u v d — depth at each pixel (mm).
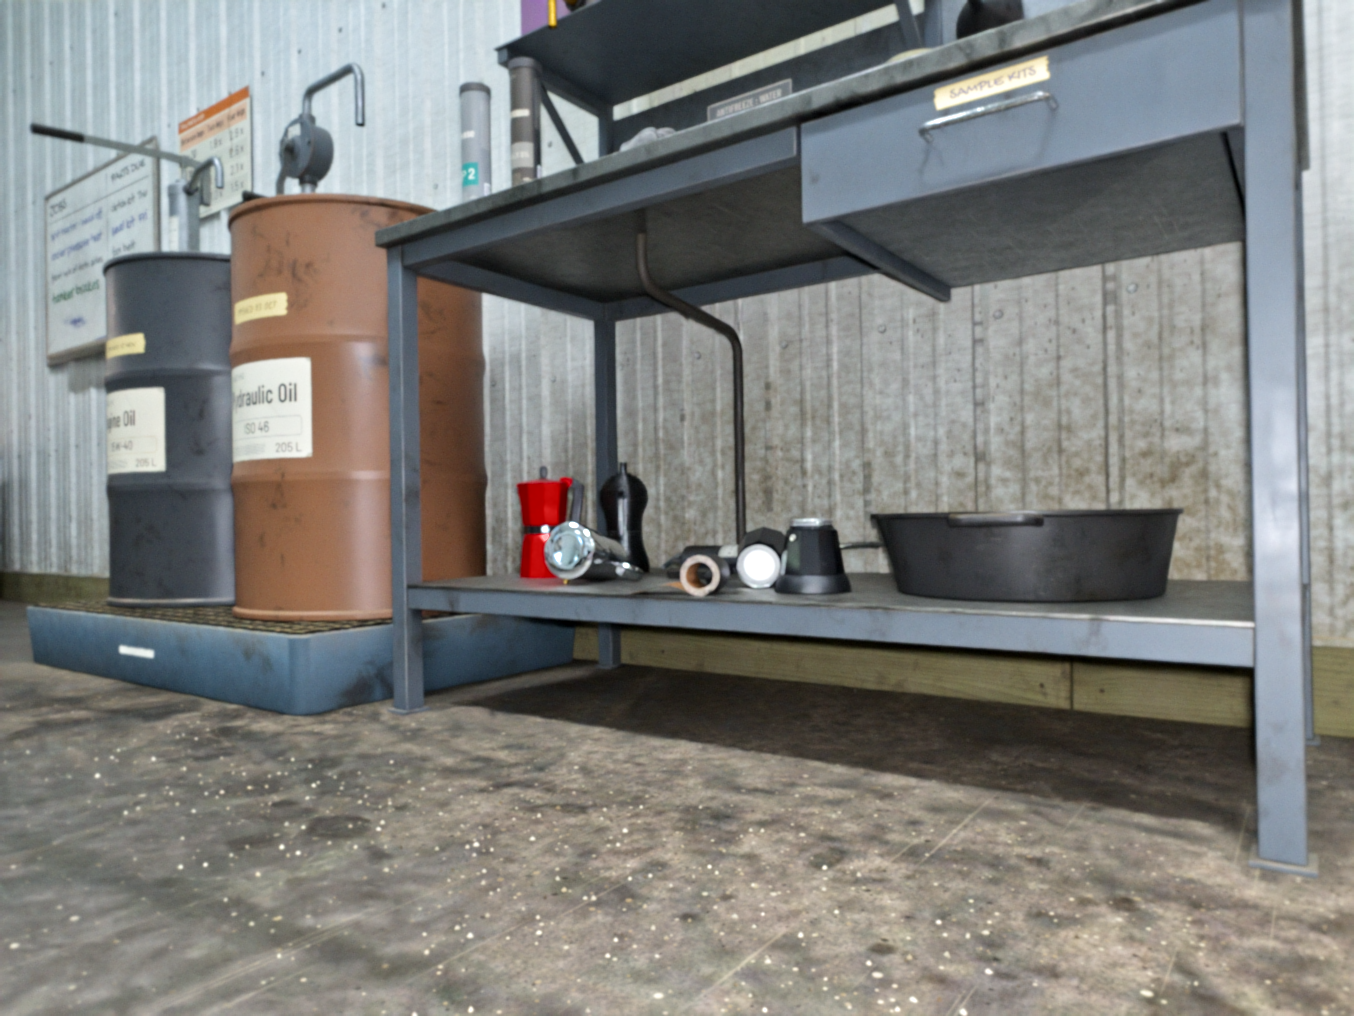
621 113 2228
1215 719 1474
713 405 2069
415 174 2694
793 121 1179
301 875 905
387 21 2767
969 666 1710
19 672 2229
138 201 3680
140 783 1241
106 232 3856
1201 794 1116
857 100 1123
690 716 1606
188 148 3449
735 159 1246
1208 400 1493
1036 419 1657
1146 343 1550
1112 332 1564
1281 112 875
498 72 2477
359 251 1865
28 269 4387
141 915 818
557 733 1494
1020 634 1026
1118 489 1561
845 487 1882
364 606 1862
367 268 1871
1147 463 1551
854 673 1848
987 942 739
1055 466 1638
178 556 2220
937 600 1177
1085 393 1608
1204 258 1496
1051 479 1643
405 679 1667
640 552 1903
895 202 1103
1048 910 797
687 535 2098
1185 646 930
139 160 3673
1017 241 1318
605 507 1903
